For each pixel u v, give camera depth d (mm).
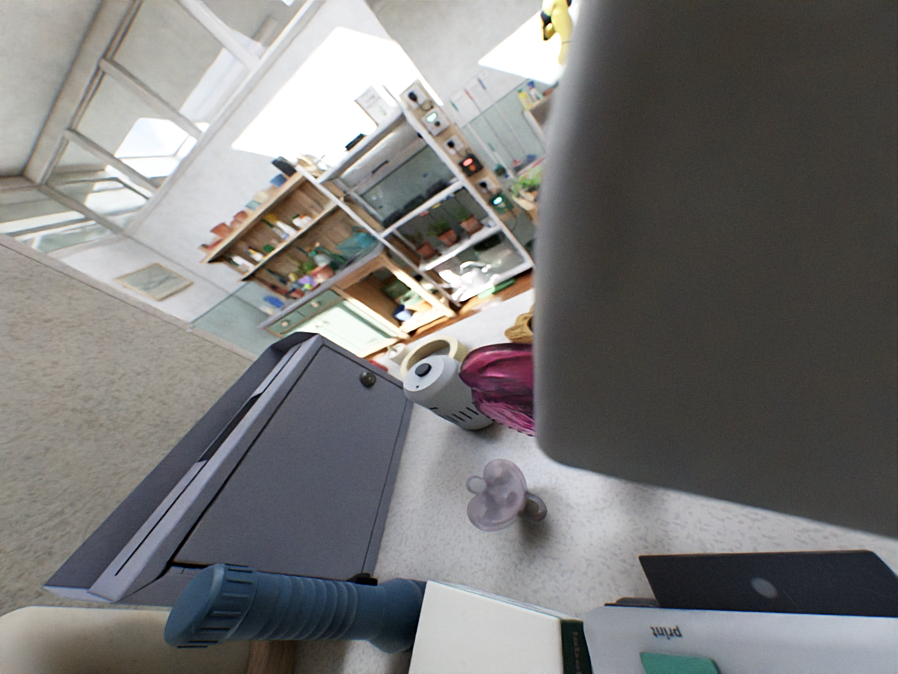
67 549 267
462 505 241
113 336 385
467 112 3724
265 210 2071
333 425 282
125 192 3068
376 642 168
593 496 195
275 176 1932
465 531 224
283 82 1708
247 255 2493
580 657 138
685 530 159
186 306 2433
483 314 459
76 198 2670
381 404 341
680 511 166
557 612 159
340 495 252
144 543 174
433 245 2421
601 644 104
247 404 283
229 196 2176
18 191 2092
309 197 2140
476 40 3264
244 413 277
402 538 248
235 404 293
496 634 147
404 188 2109
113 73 1715
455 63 3402
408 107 1555
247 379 314
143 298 2226
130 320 410
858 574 108
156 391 384
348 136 1891
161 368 404
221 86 2618
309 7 1487
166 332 435
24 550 251
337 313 2260
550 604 167
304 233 2340
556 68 3413
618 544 170
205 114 2785
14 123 1767
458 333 457
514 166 4029
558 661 130
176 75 2233
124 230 2433
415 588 192
